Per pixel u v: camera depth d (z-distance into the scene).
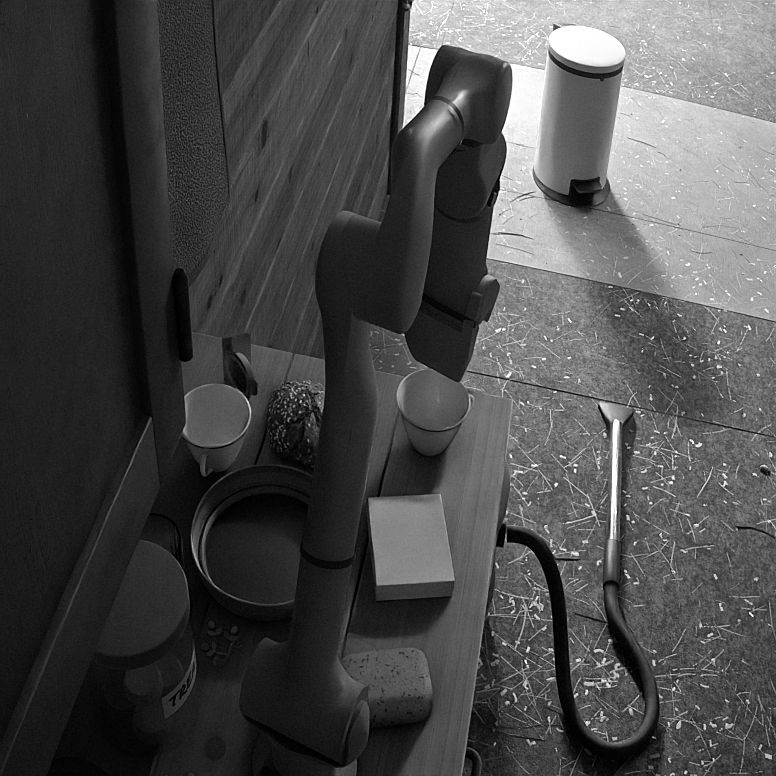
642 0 4.531
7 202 0.417
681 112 3.824
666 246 3.212
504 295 2.990
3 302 0.427
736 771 1.990
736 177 3.535
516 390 2.724
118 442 0.597
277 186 1.808
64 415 0.512
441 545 1.146
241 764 0.980
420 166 0.770
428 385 1.283
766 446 2.633
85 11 0.460
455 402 1.273
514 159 3.494
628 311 2.977
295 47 1.779
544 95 3.252
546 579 2.092
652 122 3.749
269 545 1.157
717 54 4.221
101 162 0.511
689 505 2.482
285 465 1.248
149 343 0.608
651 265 3.137
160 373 0.636
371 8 2.488
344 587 0.858
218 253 1.506
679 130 3.727
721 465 2.579
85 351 0.528
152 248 0.589
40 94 0.430
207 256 1.078
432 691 1.049
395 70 3.048
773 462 2.595
